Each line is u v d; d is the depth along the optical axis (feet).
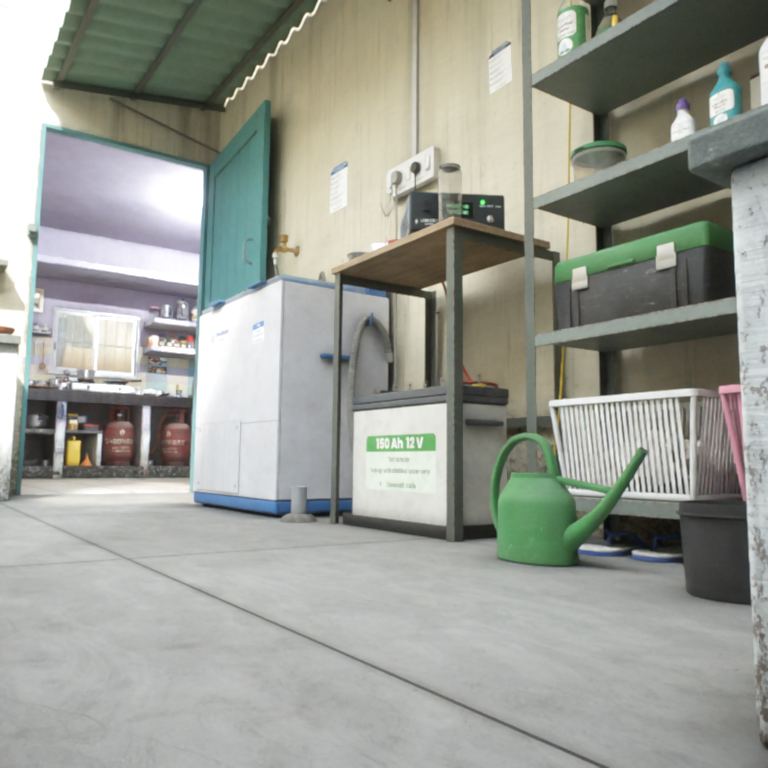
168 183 20.838
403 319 8.872
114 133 13.672
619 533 5.085
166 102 13.953
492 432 6.238
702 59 5.504
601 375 6.122
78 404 24.937
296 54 12.042
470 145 8.043
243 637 2.562
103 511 8.603
